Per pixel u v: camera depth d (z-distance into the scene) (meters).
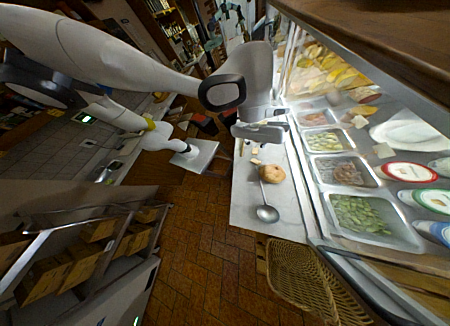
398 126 0.406
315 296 0.399
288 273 0.485
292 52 0.423
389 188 0.335
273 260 0.532
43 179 0.795
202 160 0.747
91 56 0.155
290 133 0.485
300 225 0.312
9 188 0.688
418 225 0.272
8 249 0.516
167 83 0.255
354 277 0.165
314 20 0.181
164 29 1.782
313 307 0.365
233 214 0.393
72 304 0.673
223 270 0.906
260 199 0.387
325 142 0.433
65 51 0.150
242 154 0.509
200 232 1.131
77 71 0.176
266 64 0.171
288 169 0.407
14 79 0.172
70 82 0.199
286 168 0.412
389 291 0.137
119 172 0.843
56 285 0.638
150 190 1.585
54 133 0.849
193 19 2.810
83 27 0.144
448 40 0.073
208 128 1.611
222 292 0.839
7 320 0.587
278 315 0.694
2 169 0.669
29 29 0.136
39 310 0.632
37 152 0.779
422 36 0.082
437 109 0.074
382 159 0.378
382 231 0.282
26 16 0.132
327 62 0.659
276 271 0.488
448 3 0.090
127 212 0.900
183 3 2.567
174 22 2.066
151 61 0.207
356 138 0.442
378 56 0.093
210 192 1.338
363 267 0.171
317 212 0.301
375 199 0.309
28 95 0.194
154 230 1.191
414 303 0.119
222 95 0.199
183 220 1.272
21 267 0.492
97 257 0.783
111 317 0.726
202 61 2.281
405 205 0.307
